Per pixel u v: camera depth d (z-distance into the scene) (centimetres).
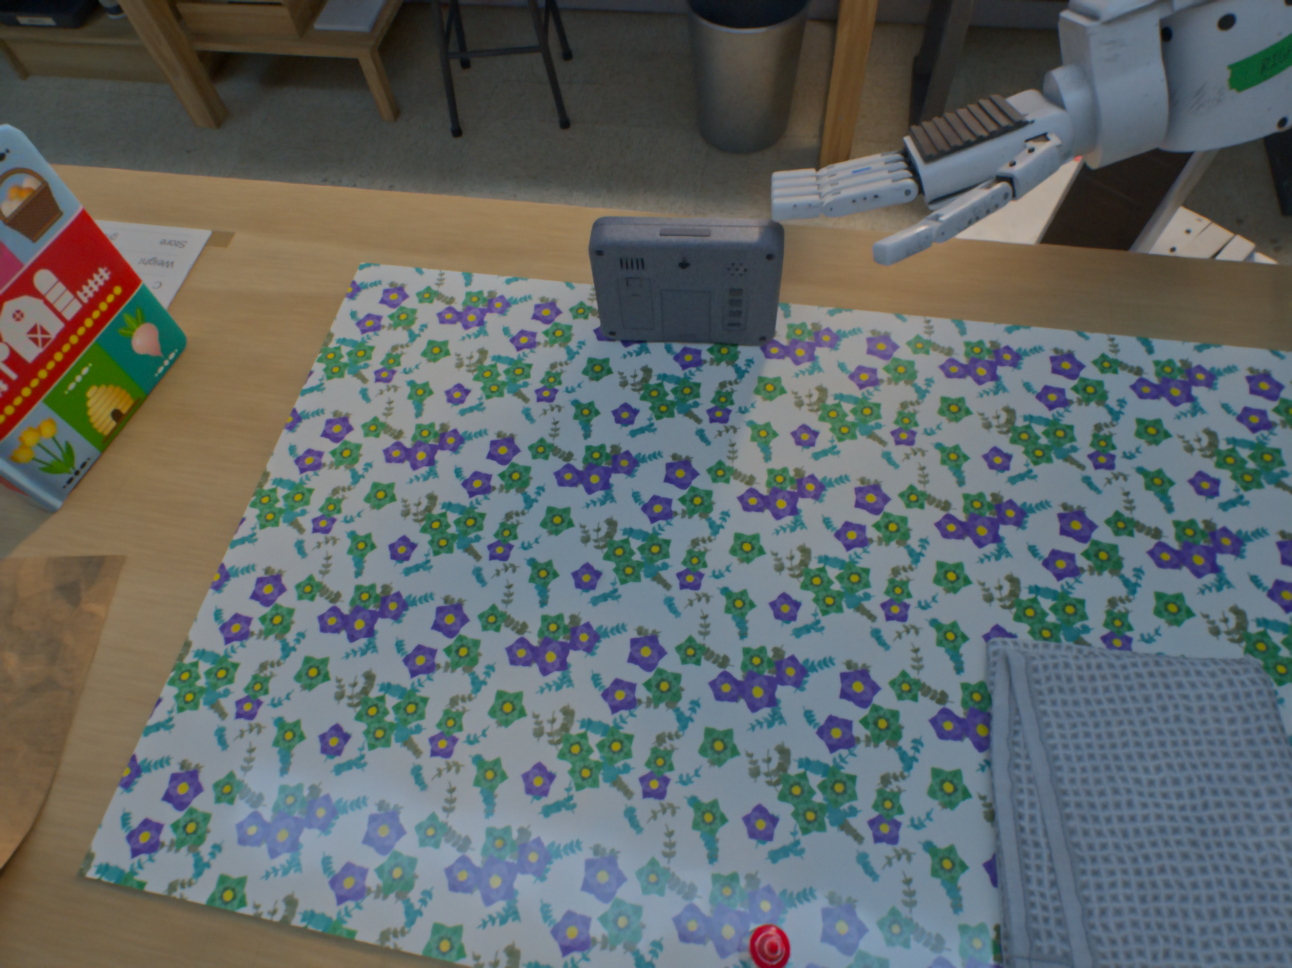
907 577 52.2
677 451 57.9
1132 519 53.1
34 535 58.6
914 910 43.4
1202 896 41.1
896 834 45.2
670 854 45.5
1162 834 42.5
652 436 58.7
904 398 58.7
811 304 63.6
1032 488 54.6
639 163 204.6
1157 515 53.1
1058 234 103.7
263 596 54.8
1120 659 46.6
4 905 46.8
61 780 50.0
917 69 207.4
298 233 71.5
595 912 44.4
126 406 62.0
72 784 49.9
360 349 64.5
